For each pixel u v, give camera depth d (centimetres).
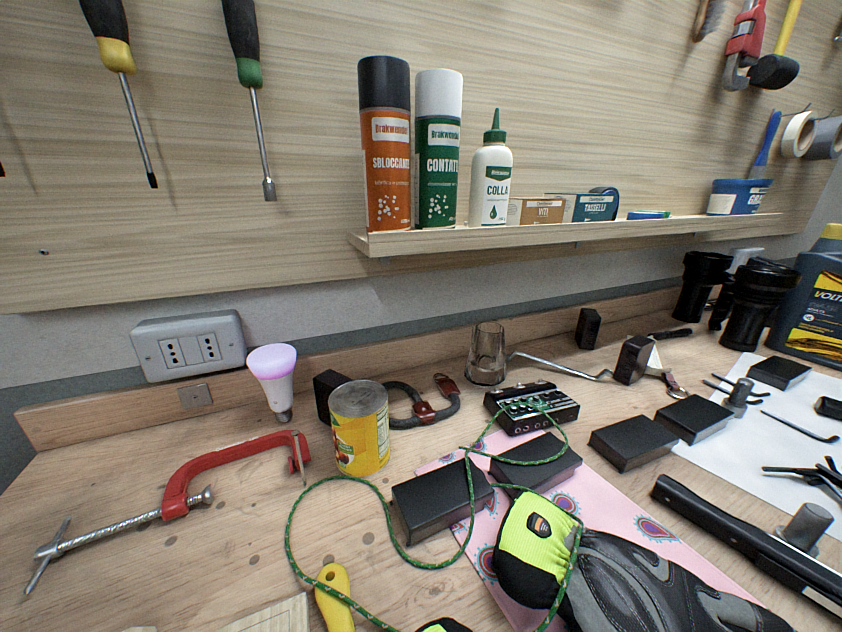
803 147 86.9
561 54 52.0
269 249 44.8
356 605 26.7
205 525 34.4
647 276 90.5
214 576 29.9
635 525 34.5
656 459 43.3
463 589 29.1
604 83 57.3
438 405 53.7
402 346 62.0
